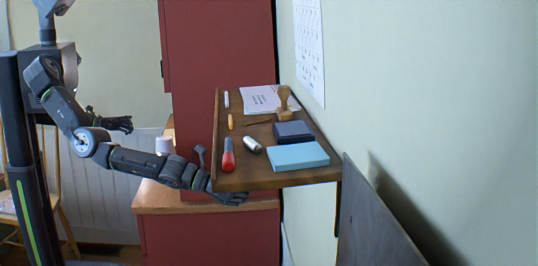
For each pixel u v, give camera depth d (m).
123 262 2.265
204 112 1.293
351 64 0.528
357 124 0.505
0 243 2.103
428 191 0.289
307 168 0.568
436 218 0.266
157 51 2.460
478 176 0.213
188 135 1.297
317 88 0.738
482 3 0.221
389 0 0.387
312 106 0.797
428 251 0.268
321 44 0.692
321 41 0.691
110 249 2.419
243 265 1.272
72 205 2.515
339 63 0.588
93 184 2.502
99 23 2.481
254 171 0.581
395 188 0.365
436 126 0.287
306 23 0.813
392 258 0.273
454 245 0.227
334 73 0.619
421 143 0.313
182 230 1.284
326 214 0.667
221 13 1.285
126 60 2.474
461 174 0.238
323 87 0.690
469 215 0.215
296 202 1.009
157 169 1.131
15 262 2.173
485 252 0.188
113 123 1.820
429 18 0.302
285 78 1.162
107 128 1.806
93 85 2.490
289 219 1.135
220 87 1.288
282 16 1.152
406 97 0.351
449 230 0.240
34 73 1.408
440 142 0.278
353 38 0.515
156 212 1.273
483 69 0.221
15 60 1.584
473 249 0.201
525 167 0.163
